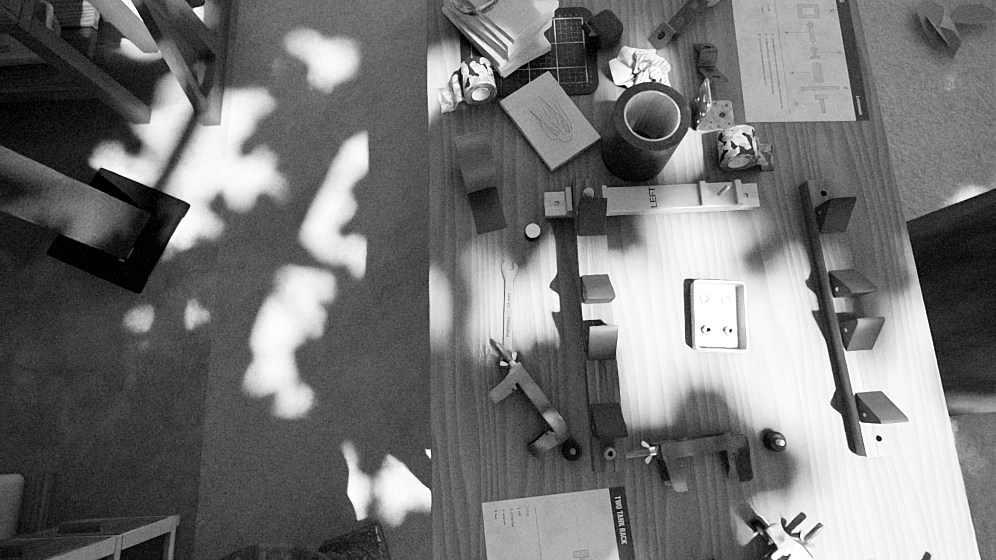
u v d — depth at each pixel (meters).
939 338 1.258
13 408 1.494
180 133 1.679
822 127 0.783
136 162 1.658
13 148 1.674
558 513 0.668
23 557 1.039
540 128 0.775
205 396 1.495
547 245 0.747
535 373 0.708
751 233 0.748
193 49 1.747
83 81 1.457
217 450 1.464
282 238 1.599
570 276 0.737
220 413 1.486
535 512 0.669
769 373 0.705
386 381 1.501
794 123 0.785
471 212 0.760
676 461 0.641
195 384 1.503
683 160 0.774
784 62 0.807
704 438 0.647
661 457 0.642
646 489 0.674
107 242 1.479
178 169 1.652
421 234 1.597
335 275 1.571
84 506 1.434
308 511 1.426
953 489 0.670
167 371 1.512
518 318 0.725
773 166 0.767
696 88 0.800
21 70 1.507
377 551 1.343
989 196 1.229
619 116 0.680
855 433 0.678
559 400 0.700
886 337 0.713
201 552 1.406
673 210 0.728
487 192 0.766
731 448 0.646
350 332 1.533
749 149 0.717
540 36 0.795
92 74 1.456
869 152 0.774
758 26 0.822
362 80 1.716
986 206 1.201
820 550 0.656
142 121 1.669
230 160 1.658
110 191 1.604
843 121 0.785
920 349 0.709
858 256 0.739
